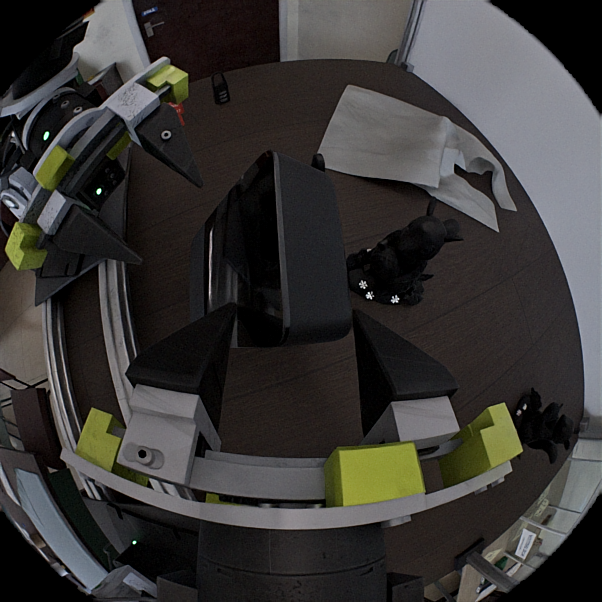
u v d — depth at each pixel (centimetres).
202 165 29.4
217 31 83.1
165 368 6.7
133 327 23.5
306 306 9.4
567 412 20.5
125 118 8.3
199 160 29.6
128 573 6.7
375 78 37.6
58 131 5.9
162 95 9.9
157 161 30.0
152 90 9.7
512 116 23.3
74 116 6.2
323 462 6.8
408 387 6.7
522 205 30.0
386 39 53.0
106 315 21.3
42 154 6.2
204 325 9.5
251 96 34.0
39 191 7.2
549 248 28.2
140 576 7.4
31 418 50.5
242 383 23.1
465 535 16.9
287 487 5.3
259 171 10.7
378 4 34.9
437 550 16.7
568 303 25.6
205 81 36.7
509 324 24.6
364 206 27.8
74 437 17.9
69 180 9.8
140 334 23.9
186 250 26.2
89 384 22.2
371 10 41.5
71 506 28.0
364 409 9.2
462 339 24.2
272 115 32.2
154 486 17.2
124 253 11.9
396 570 16.2
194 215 27.3
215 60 111.3
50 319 21.0
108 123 8.3
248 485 5.2
